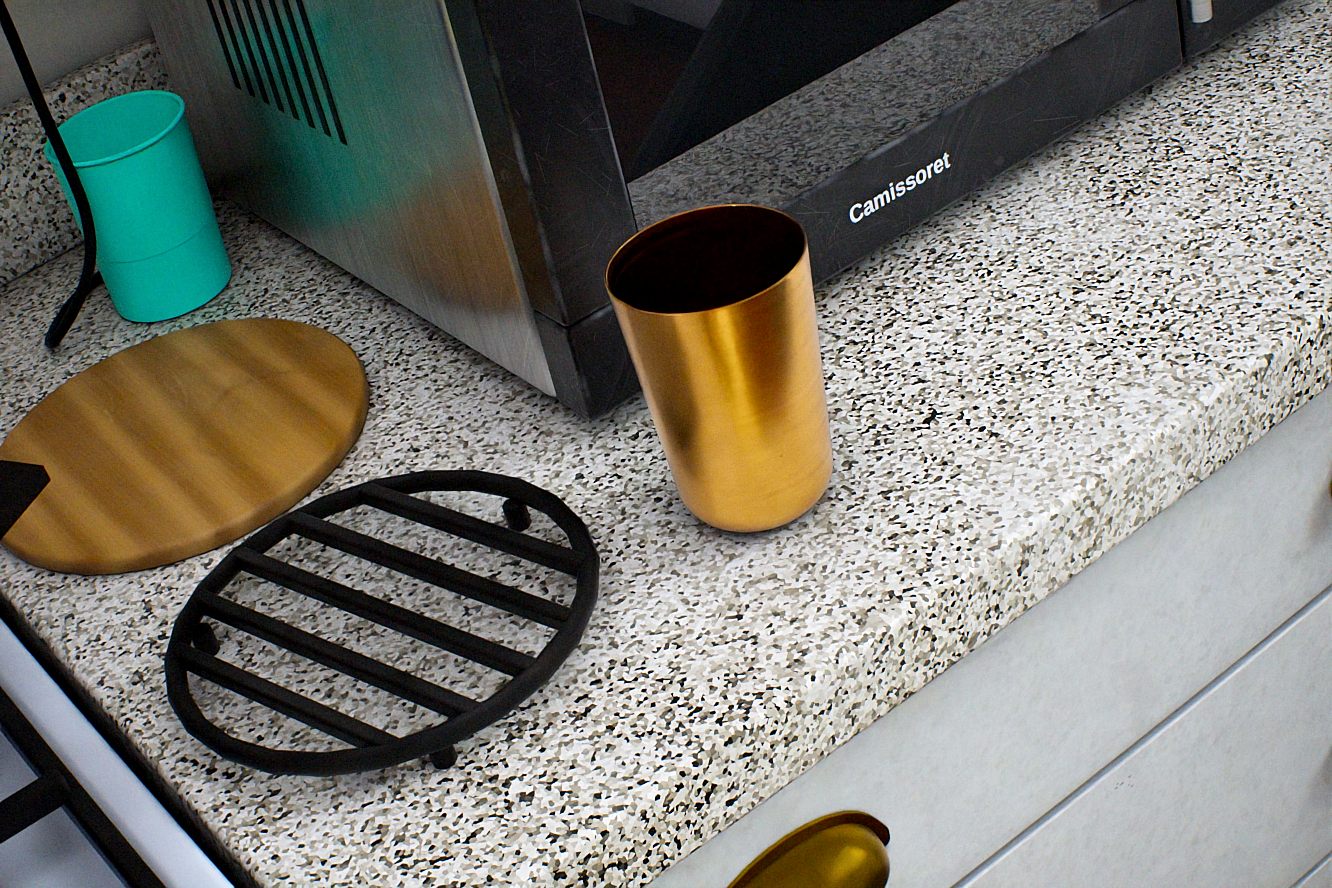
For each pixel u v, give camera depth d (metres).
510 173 0.891
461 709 0.806
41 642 0.940
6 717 0.859
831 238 0.993
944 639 0.845
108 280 1.133
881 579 0.846
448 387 1.025
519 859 0.764
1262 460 0.976
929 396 0.937
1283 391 0.925
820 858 0.866
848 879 0.866
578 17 0.870
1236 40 1.140
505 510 0.916
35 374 1.123
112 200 1.093
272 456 0.991
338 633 0.891
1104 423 0.895
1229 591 0.996
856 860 0.872
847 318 1.000
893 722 0.883
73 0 1.197
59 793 0.808
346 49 0.966
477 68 0.867
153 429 1.033
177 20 1.132
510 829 0.777
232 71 1.100
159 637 0.915
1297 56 1.112
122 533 0.966
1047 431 0.899
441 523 0.907
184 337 1.099
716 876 0.852
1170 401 0.898
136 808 0.825
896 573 0.847
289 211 1.134
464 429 0.994
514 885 0.756
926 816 0.918
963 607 0.845
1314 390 0.939
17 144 1.188
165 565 0.957
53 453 1.035
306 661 0.881
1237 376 0.903
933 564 0.846
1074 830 0.989
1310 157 1.029
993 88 1.022
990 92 1.022
